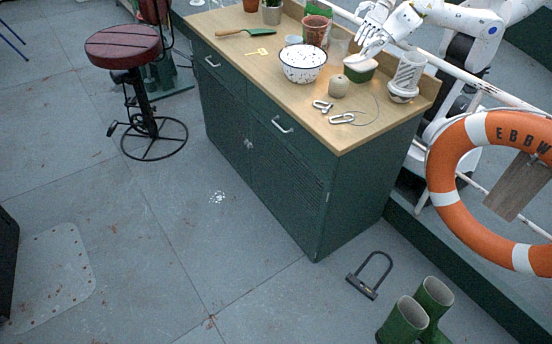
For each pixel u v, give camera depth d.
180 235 1.862
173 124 2.504
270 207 1.951
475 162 1.973
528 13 1.219
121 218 1.930
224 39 1.648
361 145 1.239
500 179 1.248
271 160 1.653
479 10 1.254
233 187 2.102
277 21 1.752
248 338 1.509
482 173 2.228
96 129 2.449
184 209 1.981
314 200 1.475
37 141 2.352
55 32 3.461
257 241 1.845
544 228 1.942
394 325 1.310
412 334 1.253
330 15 1.485
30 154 2.264
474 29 1.258
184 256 1.776
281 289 1.665
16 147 2.307
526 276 1.739
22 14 3.736
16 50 2.974
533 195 1.172
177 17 3.419
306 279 1.702
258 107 1.530
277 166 1.625
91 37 1.888
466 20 1.236
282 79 1.416
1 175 2.133
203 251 1.798
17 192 2.044
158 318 1.560
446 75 1.654
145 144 2.351
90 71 2.973
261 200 2.009
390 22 1.202
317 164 1.308
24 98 2.687
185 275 1.704
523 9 1.208
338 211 1.500
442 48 1.628
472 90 2.860
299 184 1.547
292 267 1.745
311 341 1.505
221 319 1.562
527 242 1.876
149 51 1.814
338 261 1.773
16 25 3.552
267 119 1.505
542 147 0.996
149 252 1.788
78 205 1.986
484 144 1.158
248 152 1.863
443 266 1.718
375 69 1.485
